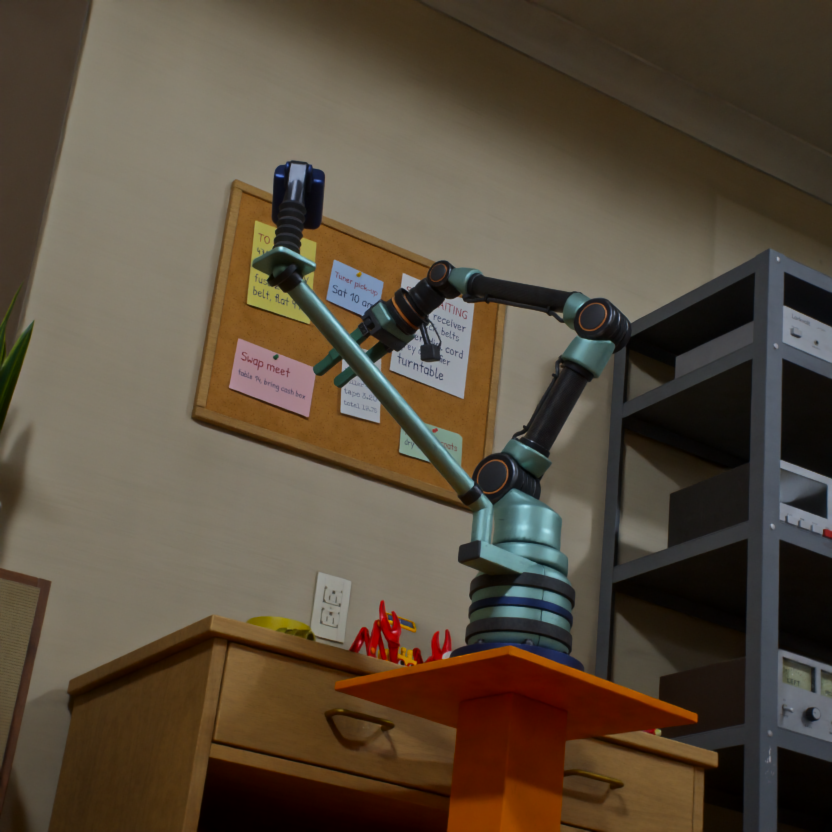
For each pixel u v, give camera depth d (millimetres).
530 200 3410
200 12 3086
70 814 2408
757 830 2628
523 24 3508
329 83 3206
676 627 3287
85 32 2934
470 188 3329
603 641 3123
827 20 3439
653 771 2483
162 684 2258
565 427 3282
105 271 2815
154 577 2699
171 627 2689
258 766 2135
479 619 2098
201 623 2165
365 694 2118
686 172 3697
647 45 3569
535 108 3496
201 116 3018
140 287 2843
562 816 2368
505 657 1891
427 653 2946
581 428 3304
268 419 2892
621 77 3635
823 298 3196
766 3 3408
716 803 3182
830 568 3039
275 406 2908
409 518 3010
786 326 3067
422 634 2952
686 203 3668
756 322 3016
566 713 2082
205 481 2801
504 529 2153
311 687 2206
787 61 3574
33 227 2714
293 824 2495
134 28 2994
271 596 2806
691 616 3318
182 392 2827
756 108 3739
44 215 2783
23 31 2813
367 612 2902
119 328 2797
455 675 1986
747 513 2957
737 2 3413
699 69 3628
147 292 2847
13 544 2585
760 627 2760
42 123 2780
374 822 2410
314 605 2841
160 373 2815
